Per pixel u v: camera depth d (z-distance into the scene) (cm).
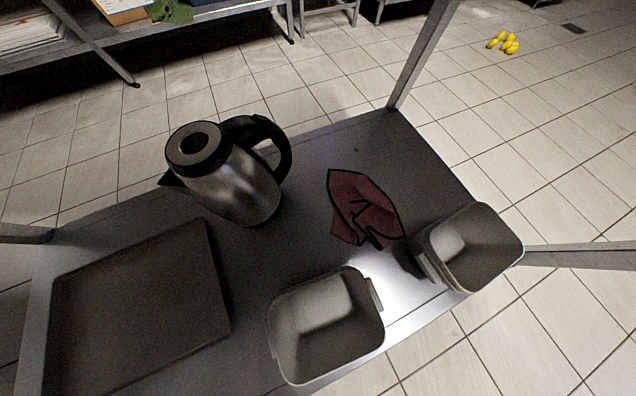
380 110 51.6
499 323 49.7
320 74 96.1
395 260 35.0
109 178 70.4
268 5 86.6
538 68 101.5
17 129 82.6
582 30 123.5
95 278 33.2
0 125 84.0
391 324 30.7
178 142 18.4
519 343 47.6
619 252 20.9
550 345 47.2
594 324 49.0
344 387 44.5
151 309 31.2
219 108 85.8
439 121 82.1
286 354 23.5
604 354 46.0
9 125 83.8
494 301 52.1
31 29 65.9
